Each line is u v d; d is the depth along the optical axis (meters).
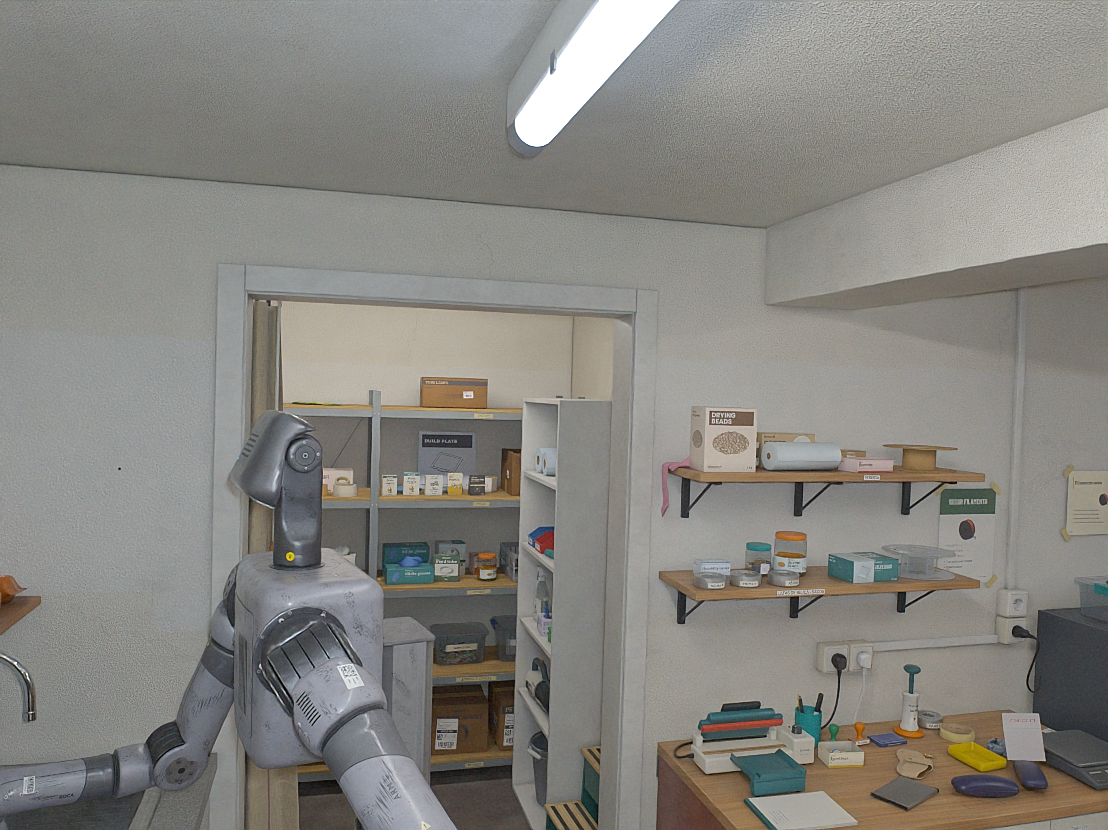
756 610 2.418
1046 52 1.127
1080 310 2.689
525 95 1.197
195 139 1.670
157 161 1.846
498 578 3.940
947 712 2.602
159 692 2.011
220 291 2.007
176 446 2.005
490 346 4.169
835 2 1.009
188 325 2.003
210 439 2.024
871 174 1.782
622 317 2.371
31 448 1.924
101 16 1.104
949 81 1.245
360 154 1.751
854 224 1.982
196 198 1.999
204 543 2.028
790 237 2.262
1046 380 2.661
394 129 1.573
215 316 2.019
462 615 4.174
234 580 1.410
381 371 4.036
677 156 1.698
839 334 2.460
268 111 1.486
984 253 1.578
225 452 2.021
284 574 1.198
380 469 4.049
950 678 2.601
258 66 1.273
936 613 2.579
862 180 1.834
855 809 1.947
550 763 3.184
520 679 3.766
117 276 1.960
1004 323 2.612
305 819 3.441
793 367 2.424
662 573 2.307
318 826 3.390
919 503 2.550
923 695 2.577
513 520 4.227
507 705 3.890
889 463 2.263
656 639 2.340
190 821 1.708
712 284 2.351
